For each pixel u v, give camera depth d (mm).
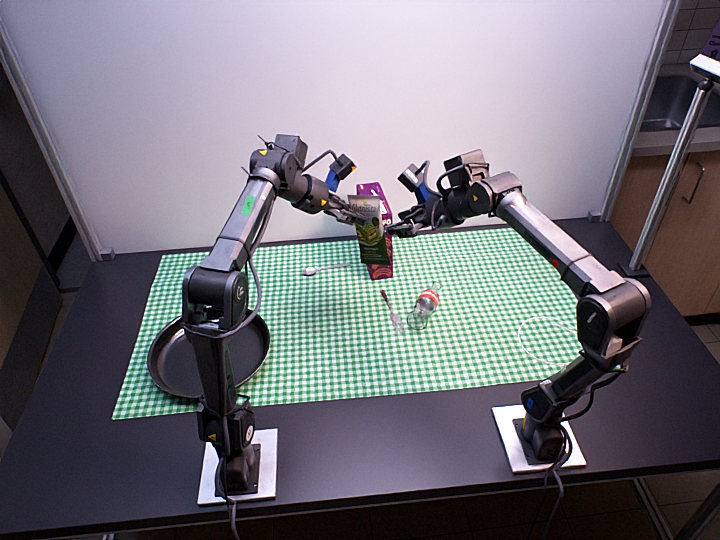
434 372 1202
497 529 1647
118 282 1472
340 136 1396
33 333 2170
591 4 1242
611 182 1539
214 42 1219
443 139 1429
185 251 1570
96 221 1493
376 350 1256
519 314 1333
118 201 1459
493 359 1224
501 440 1064
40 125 1274
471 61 1301
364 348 1262
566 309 1342
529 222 848
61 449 1081
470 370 1204
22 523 968
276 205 1514
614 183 1536
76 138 1334
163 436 1097
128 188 1437
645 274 1419
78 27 1173
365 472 1025
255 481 1000
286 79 1288
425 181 1009
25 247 2215
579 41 1294
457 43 1271
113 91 1268
